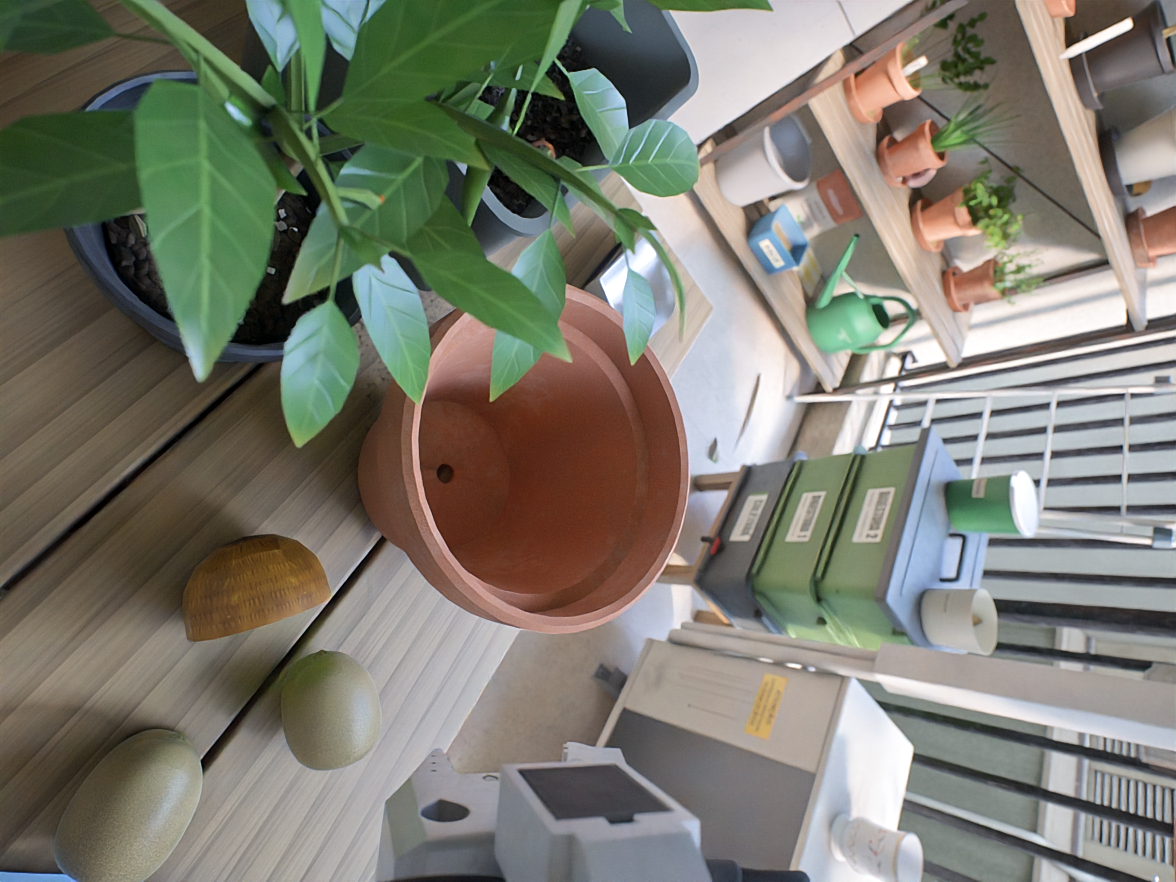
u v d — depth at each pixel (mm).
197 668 256
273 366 289
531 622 217
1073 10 1232
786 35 1338
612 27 351
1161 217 1405
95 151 102
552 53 133
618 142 190
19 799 218
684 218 1855
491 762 1235
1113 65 1229
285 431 289
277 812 267
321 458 297
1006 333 1933
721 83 1482
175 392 263
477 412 347
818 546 1233
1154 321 1612
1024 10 1117
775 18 1325
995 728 1193
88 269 184
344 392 114
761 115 1816
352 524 303
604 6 159
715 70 1467
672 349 468
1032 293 1803
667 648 1352
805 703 1046
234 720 269
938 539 1185
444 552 200
